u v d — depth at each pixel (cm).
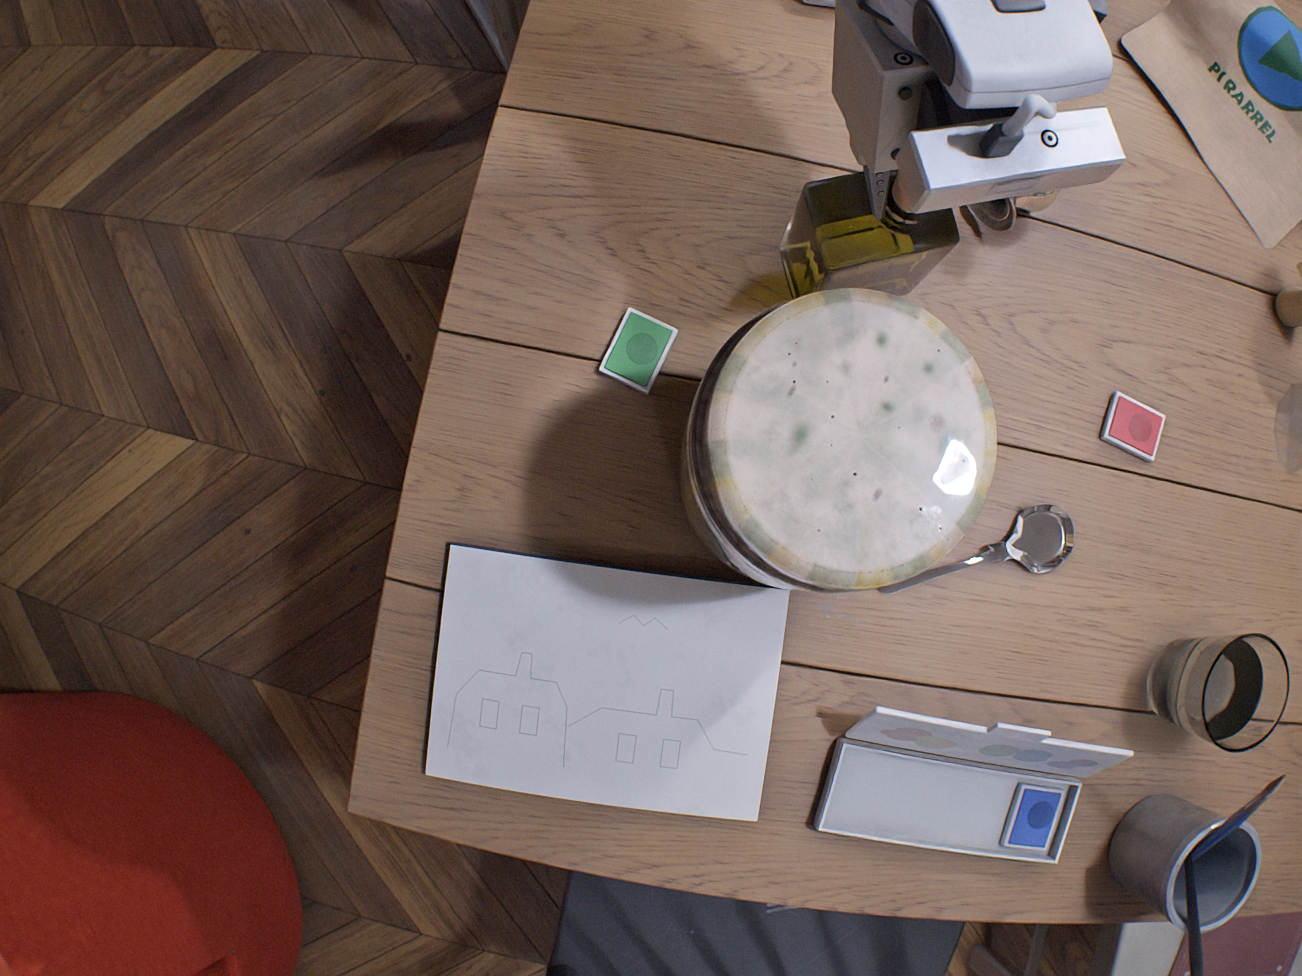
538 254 60.4
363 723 56.3
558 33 62.6
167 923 77.2
